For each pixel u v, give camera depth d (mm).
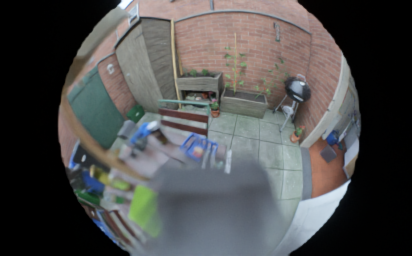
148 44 797
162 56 1143
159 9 1042
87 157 478
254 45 972
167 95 1558
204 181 59
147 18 465
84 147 442
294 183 728
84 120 590
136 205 261
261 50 989
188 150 487
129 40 658
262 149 1171
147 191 331
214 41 1123
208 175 65
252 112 1535
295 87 798
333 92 301
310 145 926
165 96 1516
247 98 1511
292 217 399
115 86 1231
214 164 78
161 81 1326
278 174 888
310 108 857
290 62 885
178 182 57
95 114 874
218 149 481
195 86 1531
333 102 340
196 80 1435
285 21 371
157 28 747
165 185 53
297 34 433
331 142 746
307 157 891
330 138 776
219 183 56
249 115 1606
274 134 1303
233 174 65
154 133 443
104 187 698
